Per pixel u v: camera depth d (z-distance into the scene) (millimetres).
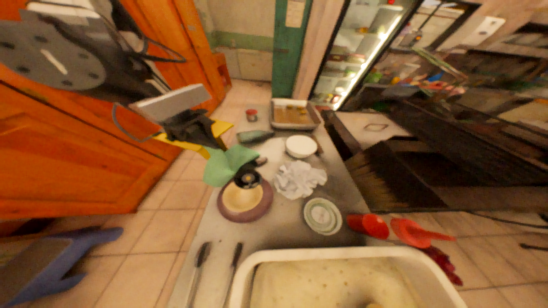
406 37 1408
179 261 746
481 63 1657
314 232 264
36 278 540
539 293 783
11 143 446
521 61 1638
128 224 857
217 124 525
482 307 717
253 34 3069
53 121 528
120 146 772
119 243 781
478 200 216
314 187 324
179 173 1185
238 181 238
